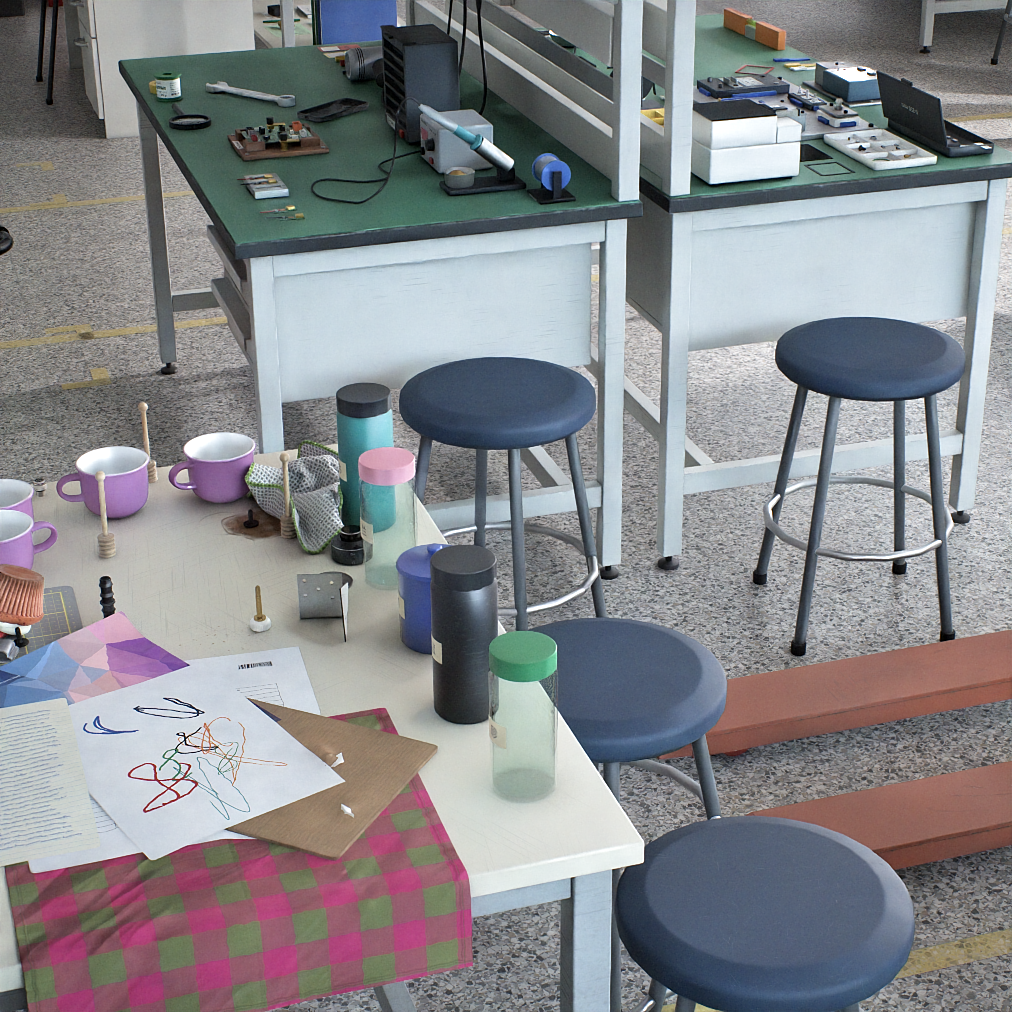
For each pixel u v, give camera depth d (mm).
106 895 1751
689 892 2224
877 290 3864
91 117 7287
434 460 4424
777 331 3833
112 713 2025
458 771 1929
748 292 3777
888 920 2178
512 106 4186
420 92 3861
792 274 3791
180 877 1774
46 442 4538
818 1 9126
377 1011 2725
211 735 1982
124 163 6707
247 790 1891
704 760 2742
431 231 3440
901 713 3322
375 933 1757
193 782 1904
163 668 2114
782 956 2120
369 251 3458
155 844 1818
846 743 3337
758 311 3801
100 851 1811
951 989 2755
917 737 3352
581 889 1858
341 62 4541
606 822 1847
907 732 3366
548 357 3703
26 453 4482
